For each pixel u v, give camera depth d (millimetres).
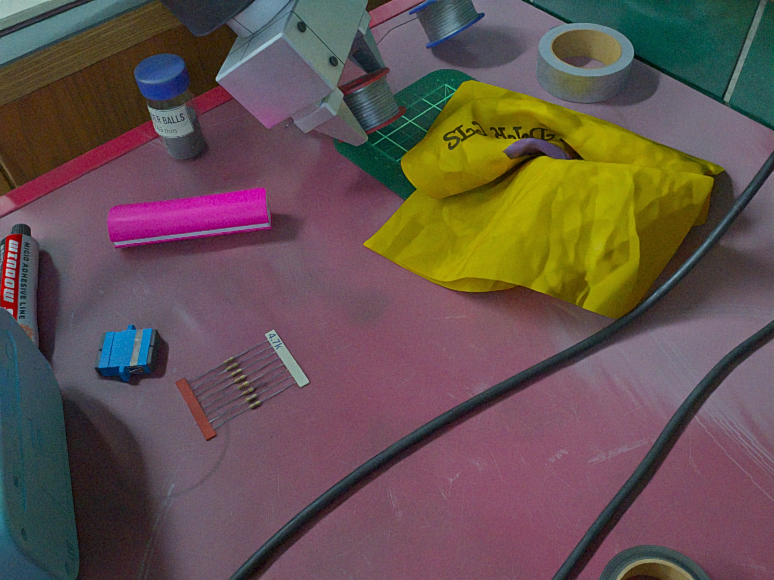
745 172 491
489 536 345
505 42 602
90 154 538
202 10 408
